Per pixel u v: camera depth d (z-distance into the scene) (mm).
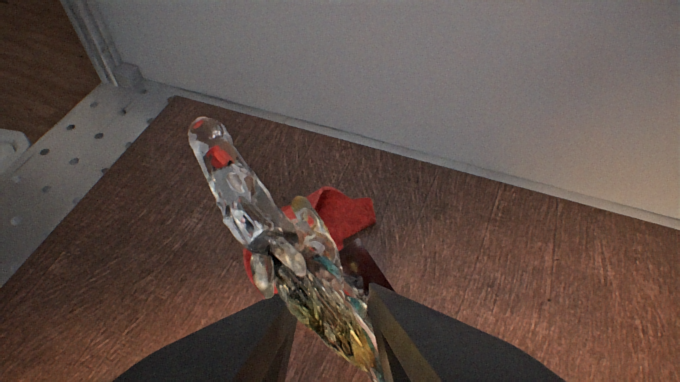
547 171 567
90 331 466
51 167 604
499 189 579
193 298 488
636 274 505
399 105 572
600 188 557
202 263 514
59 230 541
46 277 503
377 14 487
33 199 571
